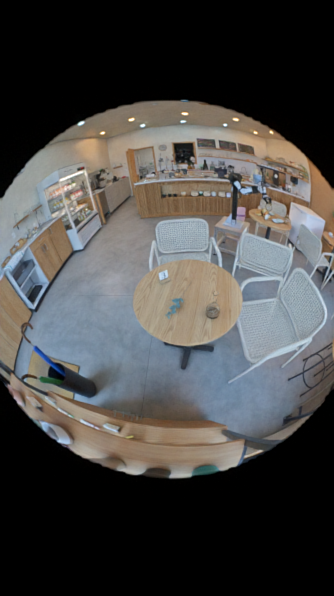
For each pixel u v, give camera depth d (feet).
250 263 4.667
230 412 3.107
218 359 4.311
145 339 5.026
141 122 8.155
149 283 3.200
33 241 5.588
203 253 5.358
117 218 12.794
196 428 1.582
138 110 4.435
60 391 3.597
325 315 1.952
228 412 3.120
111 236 10.331
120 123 7.003
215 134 11.057
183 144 17.572
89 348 4.869
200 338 2.307
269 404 2.943
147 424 1.780
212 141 11.968
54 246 7.346
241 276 6.526
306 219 5.795
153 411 3.397
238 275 6.584
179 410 3.376
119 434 1.518
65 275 7.945
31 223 6.379
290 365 3.607
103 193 11.545
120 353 4.724
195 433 1.518
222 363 4.204
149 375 4.183
